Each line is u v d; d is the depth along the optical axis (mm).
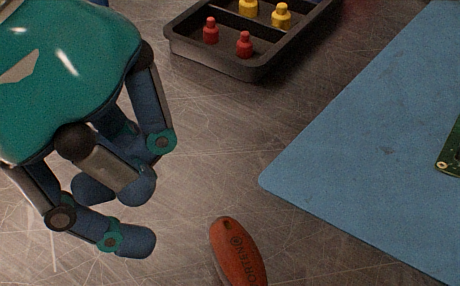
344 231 416
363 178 451
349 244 410
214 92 523
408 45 578
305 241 411
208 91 524
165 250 402
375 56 567
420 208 432
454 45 580
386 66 553
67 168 454
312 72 547
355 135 485
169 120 299
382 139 483
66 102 248
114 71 256
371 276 392
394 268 397
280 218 424
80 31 251
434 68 552
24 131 250
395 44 579
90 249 402
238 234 381
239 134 486
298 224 421
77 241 406
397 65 554
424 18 613
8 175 293
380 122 497
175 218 422
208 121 496
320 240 412
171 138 302
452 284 387
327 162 462
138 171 285
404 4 635
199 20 586
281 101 517
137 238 329
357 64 558
